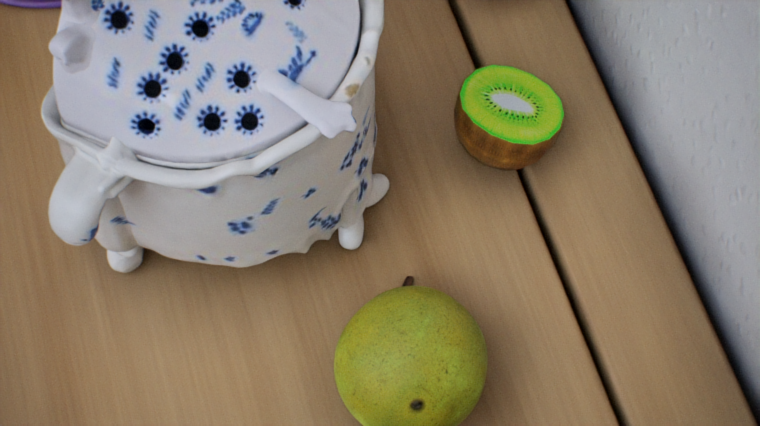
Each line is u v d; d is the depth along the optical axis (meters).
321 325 0.650
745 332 0.636
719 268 0.647
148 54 0.534
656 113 0.675
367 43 0.566
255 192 0.570
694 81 0.616
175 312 0.653
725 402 0.632
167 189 0.563
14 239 0.672
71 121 0.555
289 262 0.666
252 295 0.657
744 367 0.649
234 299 0.656
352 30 0.574
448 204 0.681
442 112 0.706
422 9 0.738
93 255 0.668
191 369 0.639
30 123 0.704
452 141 0.698
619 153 0.695
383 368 0.572
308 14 0.565
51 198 0.548
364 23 0.580
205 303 0.655
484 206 0.680
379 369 0.573
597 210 0.680
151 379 0.637
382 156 0.694
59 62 0.535
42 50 0.725
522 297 0.657
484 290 0.658
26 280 0.661
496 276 0.662
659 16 0.636
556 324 0.650
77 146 0.552
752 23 0.540
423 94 0.712
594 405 0.631
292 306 0.655
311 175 0.584
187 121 0.541
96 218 0.547
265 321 0.651
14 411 0.630
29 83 0.716
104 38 0.528
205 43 0.542
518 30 0.732
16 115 0.706
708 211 0.641
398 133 0.701
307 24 0.562
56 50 0.517
